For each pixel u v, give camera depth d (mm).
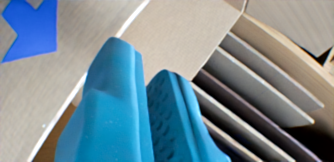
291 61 536
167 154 60
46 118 131
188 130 63
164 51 457
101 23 137
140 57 79
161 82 84
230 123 614
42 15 142
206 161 55
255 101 675
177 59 452
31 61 138
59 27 140
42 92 134
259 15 436
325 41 364
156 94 82
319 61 541
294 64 537
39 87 134
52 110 131
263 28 514
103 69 65
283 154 492
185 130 62
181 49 455
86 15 139
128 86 59
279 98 521
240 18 544
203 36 455
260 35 545
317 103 496
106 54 70
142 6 137
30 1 147
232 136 867
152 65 455
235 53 609
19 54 140
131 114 51
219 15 459
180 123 64
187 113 70
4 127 133
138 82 66
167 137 66
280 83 563
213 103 530
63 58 136
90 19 138
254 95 635
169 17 468
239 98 549
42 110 132
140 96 61
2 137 132
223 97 643
